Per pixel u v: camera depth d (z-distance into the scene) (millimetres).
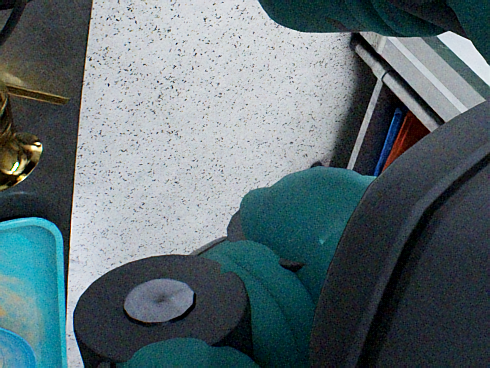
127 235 2116
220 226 2324
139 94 1867
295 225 110
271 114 2175
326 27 139
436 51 1883
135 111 1889
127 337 90
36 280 746
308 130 2303
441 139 57
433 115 1975
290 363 103
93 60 1733
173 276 102
